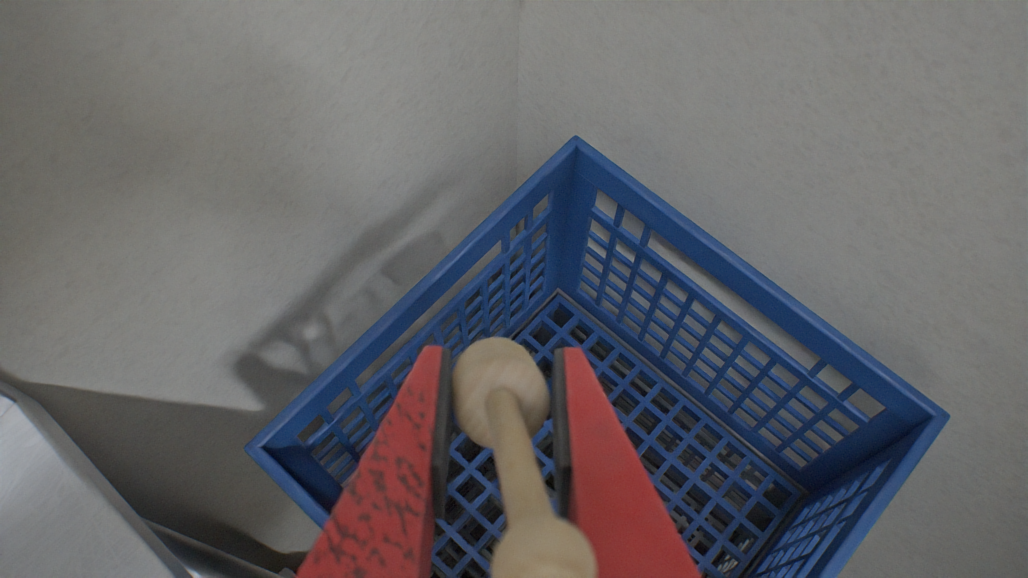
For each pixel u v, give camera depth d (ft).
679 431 2.688
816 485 2.544
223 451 2.488
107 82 1.304
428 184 2.383
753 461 2.653
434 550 2.530
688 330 2.418
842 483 2.261
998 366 1.788
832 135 1.659
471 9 1.964
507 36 2.179
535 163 2.684
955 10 1.285
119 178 1.455
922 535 2.582
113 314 1.683
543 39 2.151
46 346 1.591
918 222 1.658
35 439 1.496
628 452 0.495
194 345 1.989
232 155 1.647
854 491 2.136
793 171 1.819
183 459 2.325
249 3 1.424
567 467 0.492
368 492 0.465
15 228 1.351
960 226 1.587
